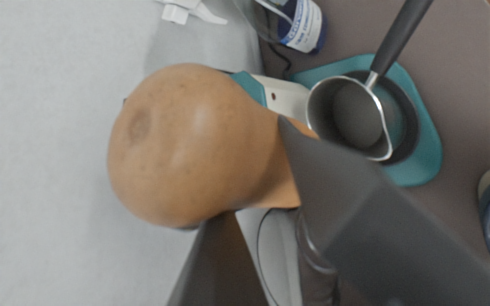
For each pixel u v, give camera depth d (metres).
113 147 0.088
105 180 0.197
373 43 0.354
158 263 0.202
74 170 0.185
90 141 0.200
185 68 0.099
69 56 0.213
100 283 0.171
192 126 0.079
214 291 0.087
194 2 0.213
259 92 0.253
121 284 0.179
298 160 0.079
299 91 0.328
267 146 0.103
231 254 0.102
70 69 0.210
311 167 0.071
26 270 0.148
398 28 0.230
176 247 0.218
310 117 0.264
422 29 0.324
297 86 0.354
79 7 0.237
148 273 0.194
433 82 0.299
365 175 0.053
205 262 0.093
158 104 0.087
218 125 0.082
